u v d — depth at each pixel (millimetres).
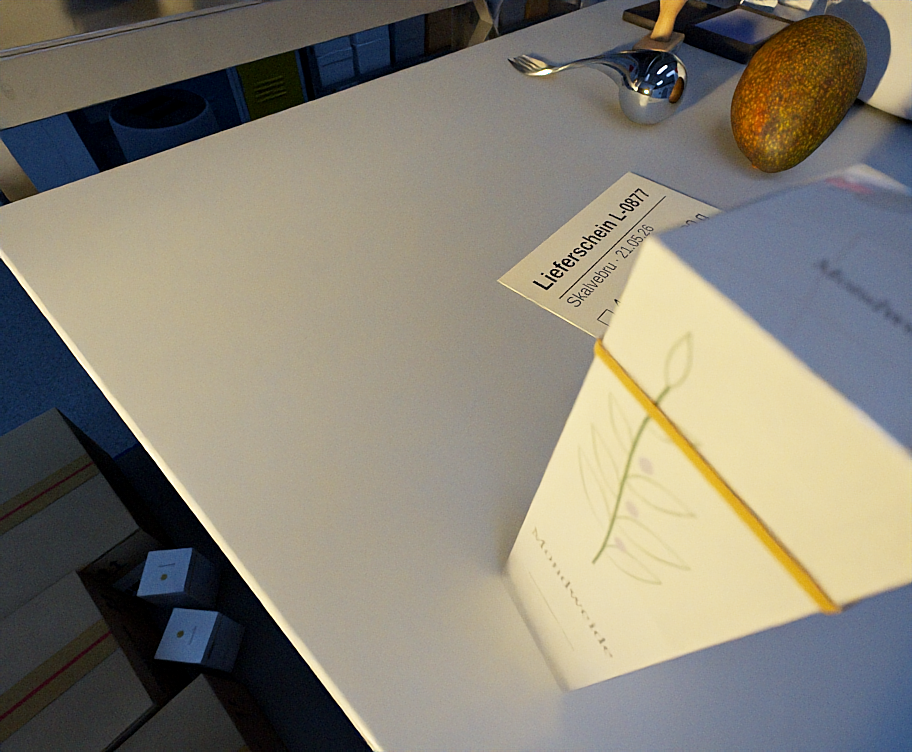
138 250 245
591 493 80
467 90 381
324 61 2024
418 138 330
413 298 234
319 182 291
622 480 70
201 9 291
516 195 294
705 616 64
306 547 160
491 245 263
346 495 171
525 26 2735
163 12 284
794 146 300
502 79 398
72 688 559
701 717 137
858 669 147
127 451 945
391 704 135
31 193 279
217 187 282
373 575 156
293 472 176
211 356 206
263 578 153
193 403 191
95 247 244
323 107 350
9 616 600
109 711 548
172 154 301
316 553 159
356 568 157
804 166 337
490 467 181
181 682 678
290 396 196
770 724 137
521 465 183
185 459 176
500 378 207
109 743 531
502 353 216
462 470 180
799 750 134
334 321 222
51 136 1457
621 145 340
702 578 61
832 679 145
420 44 2328
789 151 302
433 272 247
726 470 51
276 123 332
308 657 141
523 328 226
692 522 59
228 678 727
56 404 1215
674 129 360
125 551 697
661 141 347
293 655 750
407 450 184
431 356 213
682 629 70
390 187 292
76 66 264
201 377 199
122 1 291
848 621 155
